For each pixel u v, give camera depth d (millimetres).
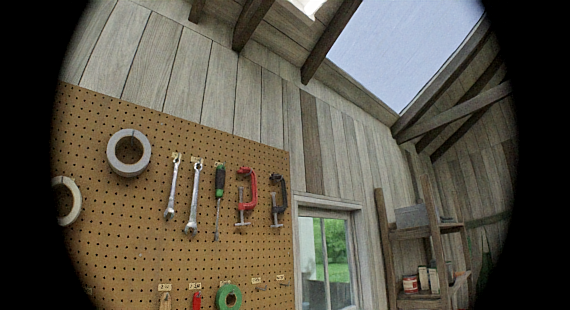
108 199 520
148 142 579
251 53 1092
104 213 505
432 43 1540
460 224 1496
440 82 1718
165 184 632
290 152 1057
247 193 806
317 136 1241
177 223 621
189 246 622
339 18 1122
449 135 2578
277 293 757
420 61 1635
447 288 964
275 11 1068
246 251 734
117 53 659
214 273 643
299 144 1118
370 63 1515
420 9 1313
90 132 532
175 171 640
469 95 2019
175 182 630
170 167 656
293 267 867
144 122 642
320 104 1365
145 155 564
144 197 583
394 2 1239
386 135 1931
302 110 1223
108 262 476
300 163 1080
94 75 593
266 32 1128
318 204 1108
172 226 609
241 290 679
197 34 905
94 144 532
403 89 1801
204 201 694
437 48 1588
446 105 2098
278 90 1140
